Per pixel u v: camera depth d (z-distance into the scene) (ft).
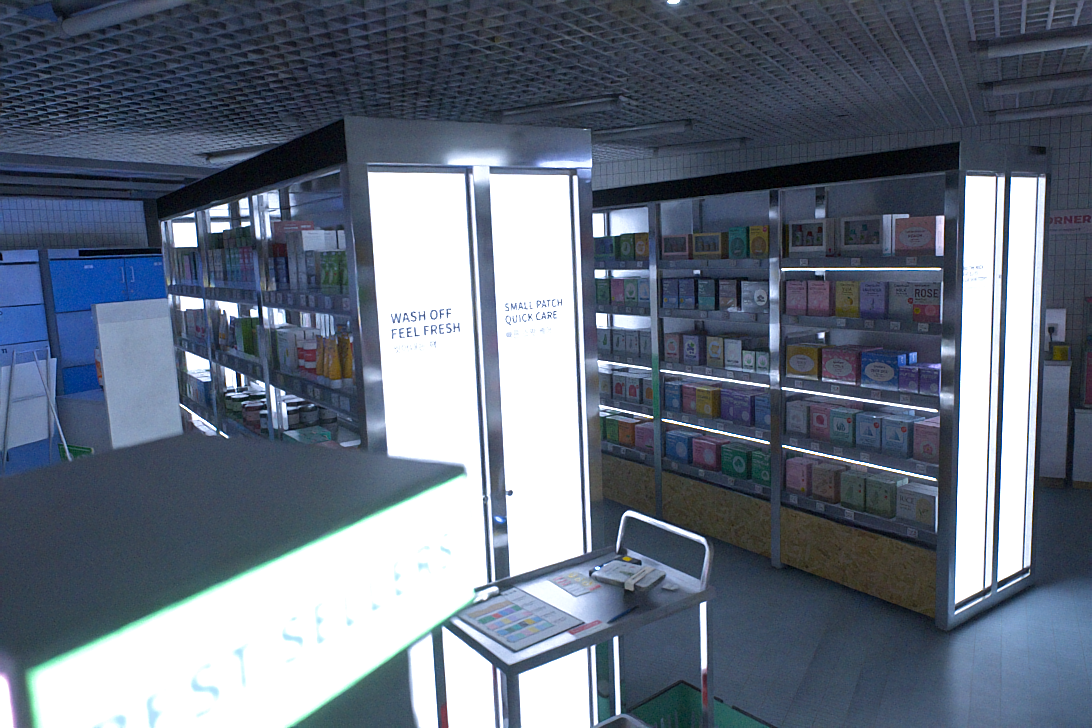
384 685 2.354
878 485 12.671
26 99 11.673
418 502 2.228
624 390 17.542
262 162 8.903
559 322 8.423
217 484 2.308
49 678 1.371
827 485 13.427
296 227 10.211
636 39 9.753
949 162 11.045
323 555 1.920
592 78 11.875
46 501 2.215
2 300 20.923
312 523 1.933
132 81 10.868
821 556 13.577
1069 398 18.979
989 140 19.055
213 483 2.320
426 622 2.275
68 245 23.985
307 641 1.883
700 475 15.781
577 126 16.721
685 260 15.511
